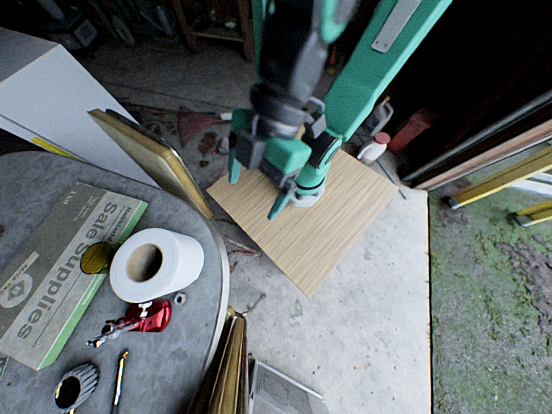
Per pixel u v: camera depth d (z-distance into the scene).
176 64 1.983
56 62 0.598
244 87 1.767
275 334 0.946
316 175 0.380
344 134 0.288
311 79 0.122
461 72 1.166
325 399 0.836
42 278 0.352
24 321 0.323
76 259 0.364
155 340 0.327
